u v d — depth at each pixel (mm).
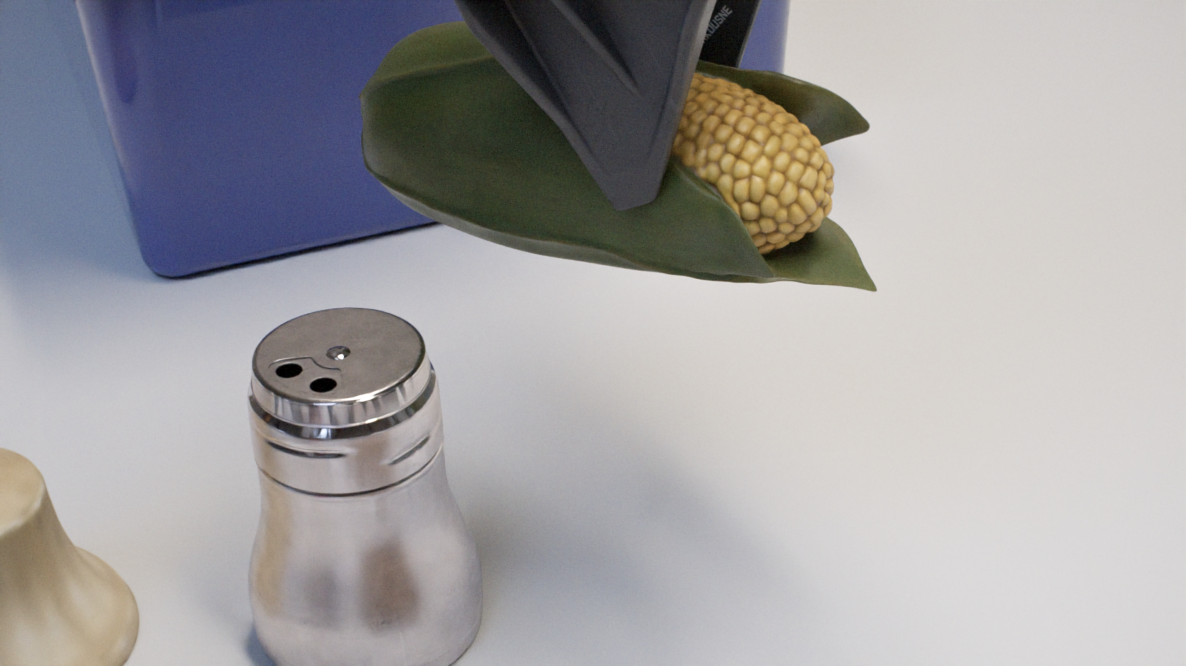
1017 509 784
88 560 754
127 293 904
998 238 911
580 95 657
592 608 754
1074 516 780
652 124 655
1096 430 815
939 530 777
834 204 934
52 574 726
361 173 906
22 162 985
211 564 778
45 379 862
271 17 857
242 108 874
